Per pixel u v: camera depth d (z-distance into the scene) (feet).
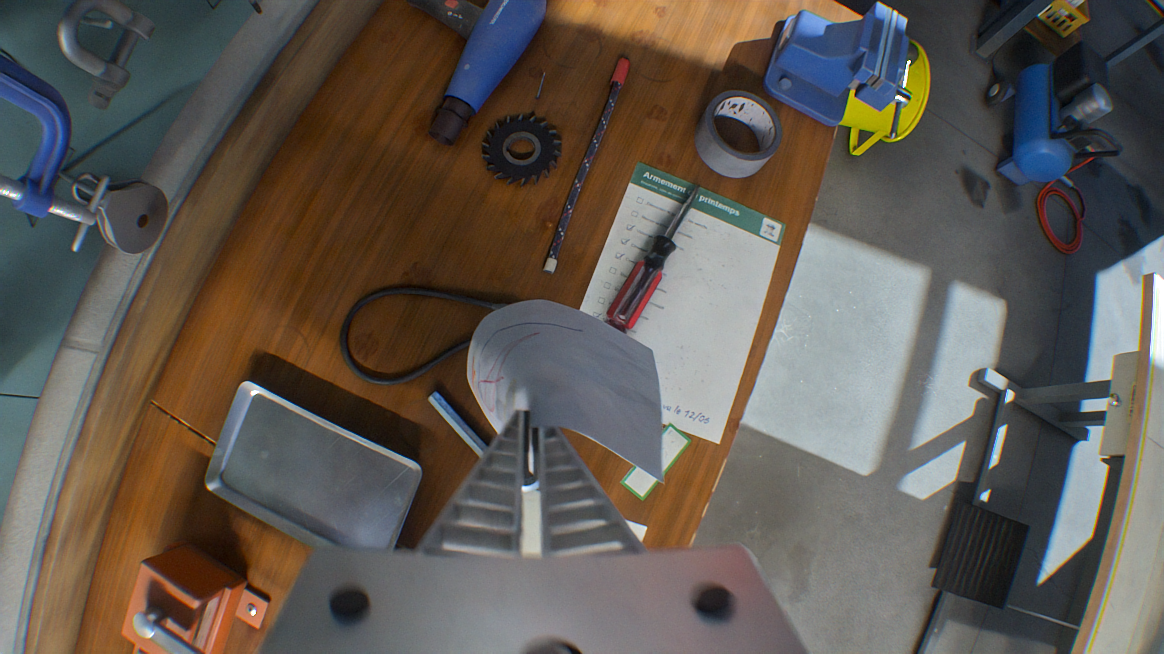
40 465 1.329
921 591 4.966
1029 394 5.241
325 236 2.036
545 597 0.251
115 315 1.554
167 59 1.235
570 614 0.240
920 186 5.849
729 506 4.931
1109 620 2.582
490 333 0.978
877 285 5.527
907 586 4.961
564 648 0.216
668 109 2.302
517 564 0.275
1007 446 5.387
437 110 2.085
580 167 2.185
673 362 2.097
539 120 2.224
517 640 0.220
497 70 2.094
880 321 5.454
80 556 1.545
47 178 0.813
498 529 0.390
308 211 2.046
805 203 2.294
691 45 2.384
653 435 0.675
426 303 2.035
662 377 2.082
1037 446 5.441
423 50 2.231
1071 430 5.404
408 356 1.992
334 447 1.874
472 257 2.087
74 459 1.478
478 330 1.065
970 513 4.874
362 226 2.060
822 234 5.554
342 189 2.078
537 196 2.161
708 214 2.226
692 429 2.058
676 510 1.998
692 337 2.123
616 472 2.000
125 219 1.202
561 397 0.624
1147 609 2.632
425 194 2.112
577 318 0.999
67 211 0.910
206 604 1.488
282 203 2.039
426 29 2.253
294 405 1.830
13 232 0.941
